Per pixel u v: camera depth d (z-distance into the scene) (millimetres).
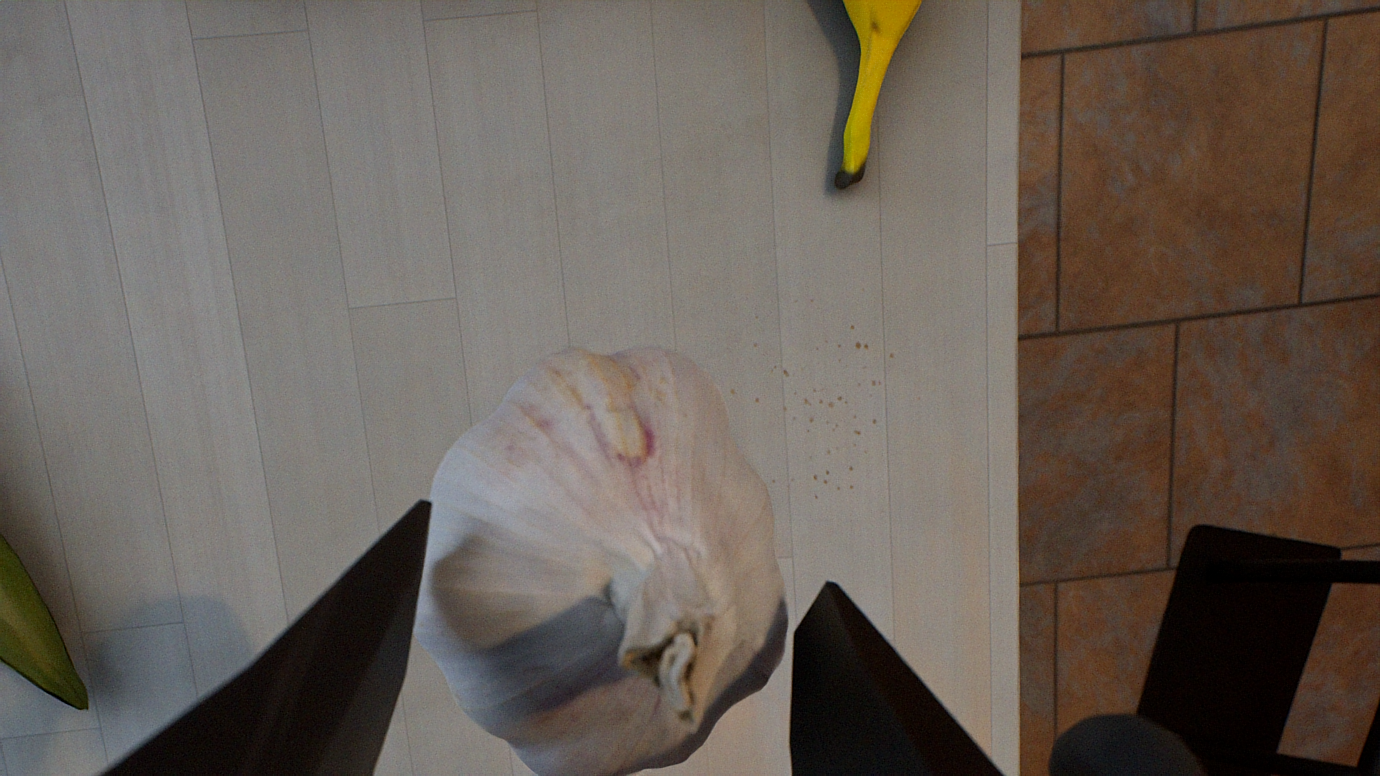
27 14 319
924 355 355
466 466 110
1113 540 1292
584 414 108
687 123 335
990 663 381
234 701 75
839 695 106
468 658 116
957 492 366
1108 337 1238
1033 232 1207
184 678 366
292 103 328
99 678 365
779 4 330
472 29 326
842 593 112
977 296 352
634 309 347
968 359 357
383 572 93
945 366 357
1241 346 1249
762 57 332
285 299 341
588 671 112
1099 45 1169
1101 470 1272
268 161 331
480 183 336
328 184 334
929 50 335
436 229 338
